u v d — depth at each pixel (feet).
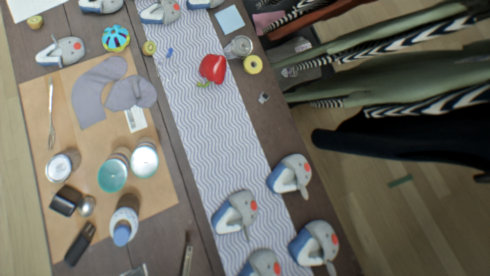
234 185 2.851
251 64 3.220
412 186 5.447
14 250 4.696
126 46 3.169
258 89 3.146
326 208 2.864
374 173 5.453
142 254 2.636
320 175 5.364
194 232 2.715
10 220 4.800
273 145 2.991
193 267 2.640
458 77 2.143
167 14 3.123
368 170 5.459
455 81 2.129
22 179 4.973
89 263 2.589
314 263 2.564
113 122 2.921
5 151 5.074
